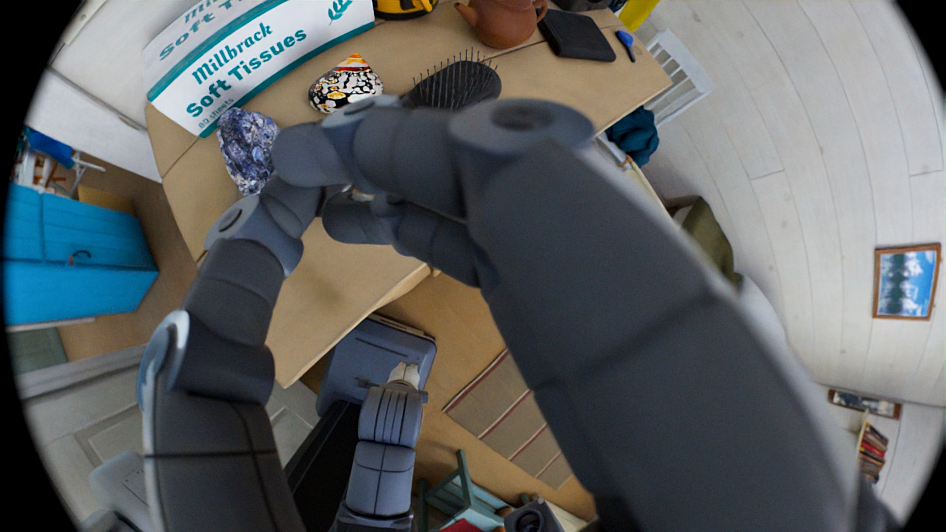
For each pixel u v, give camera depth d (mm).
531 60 224
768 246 944
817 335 815
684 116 955
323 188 58
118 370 241
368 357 867
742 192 933
